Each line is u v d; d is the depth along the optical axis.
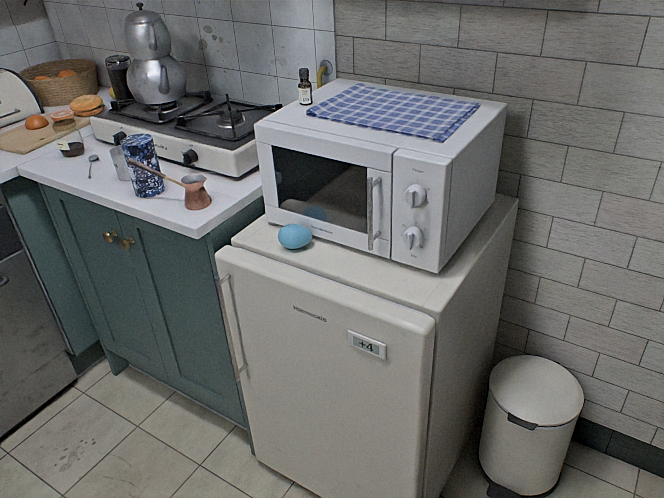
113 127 1.607
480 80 1.357
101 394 2.047
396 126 1.138
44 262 1.792
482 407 1.854
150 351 1.828
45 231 1.765
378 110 1.225
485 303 1.419
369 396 1.233
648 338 1.464
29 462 1.819
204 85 1.873
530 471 1.550
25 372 1.839
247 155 1.431
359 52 1.499
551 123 1.316
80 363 2.111
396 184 1.086
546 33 1.223
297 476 1.635
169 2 1.769
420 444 1.235
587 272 1.462
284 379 1.395
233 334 1.419
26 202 1.685
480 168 1.196
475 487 1.672
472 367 1.507
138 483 1.736
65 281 1.879
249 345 1.404
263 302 1.272
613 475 1.685
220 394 1.725
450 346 1.220
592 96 1.237
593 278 1.462
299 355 1.302
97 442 1.871
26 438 1.899
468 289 1.217
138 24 1.510
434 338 1.118
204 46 1.783
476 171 1.176
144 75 1.563
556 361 1.667
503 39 1.279
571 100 1.266
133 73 1.575
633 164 1.263
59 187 1.506
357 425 1.319
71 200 1.593
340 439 1.395
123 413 1.968
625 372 1.555
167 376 1.859
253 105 1.638
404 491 1.354
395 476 1.342
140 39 1.520
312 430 1.449
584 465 1.717
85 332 2.010
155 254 1.504
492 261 1.351
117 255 1.610
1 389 1.781
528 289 1.590
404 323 1.058
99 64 2.125
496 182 1.352
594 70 1.209
